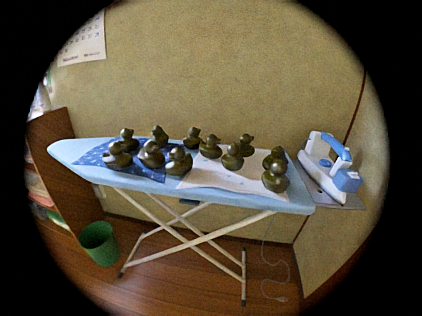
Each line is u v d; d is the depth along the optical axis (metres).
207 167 0.526
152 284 0.844
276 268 0.947
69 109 0.814
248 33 0.535
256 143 0.738
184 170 0.468
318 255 0.724
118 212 1.193
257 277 0.901
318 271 0.688
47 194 0.818
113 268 0.898
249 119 0.690
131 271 0.897
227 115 0.698
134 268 0.915
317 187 0.480
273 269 0.942
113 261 0.912
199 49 0.588
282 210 0.397
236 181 0.467
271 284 0.861
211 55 0.593
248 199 0.405
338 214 0.640
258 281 0.880
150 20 0.557
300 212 0.391
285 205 0.392
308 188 0.475
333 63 0.525
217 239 1.131
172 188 0.431
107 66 0.670
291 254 1.020
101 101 0.761
